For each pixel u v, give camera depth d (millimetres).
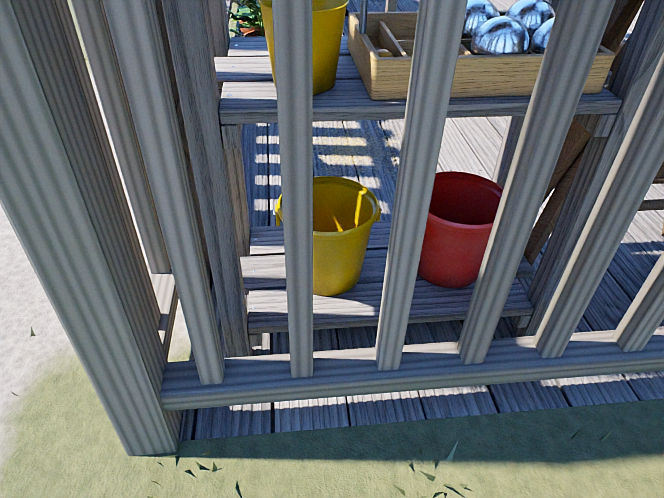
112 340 568
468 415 800
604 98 609
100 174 488
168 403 673
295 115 436
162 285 826
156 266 837
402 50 612
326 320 819
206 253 1030
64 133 411
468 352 695
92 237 471
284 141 451
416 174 490
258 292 866
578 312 662
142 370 610
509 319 964
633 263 1100
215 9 707
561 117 465
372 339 918
